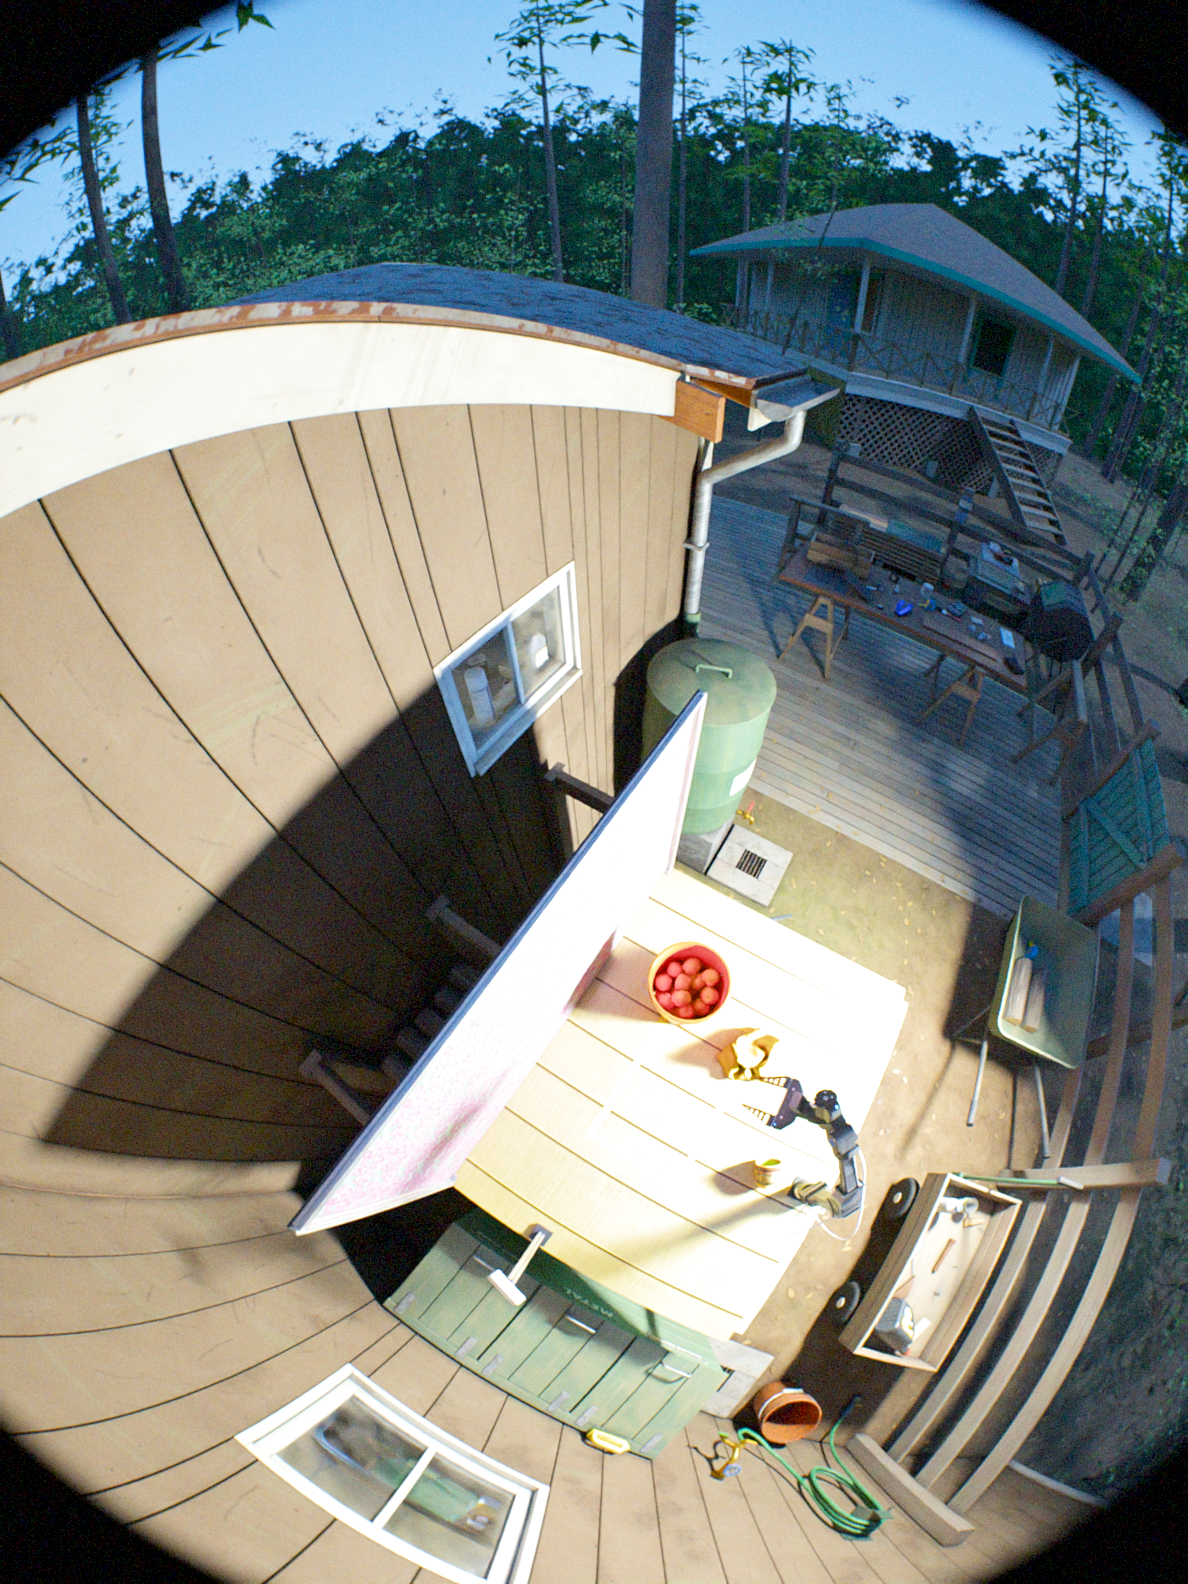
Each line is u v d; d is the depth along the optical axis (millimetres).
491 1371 1009
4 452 189
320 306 406
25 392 171
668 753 1247
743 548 5169
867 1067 1528
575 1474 609
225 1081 1040
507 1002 1028
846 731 3579
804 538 4912
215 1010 952
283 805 958
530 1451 674
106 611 483
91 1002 628
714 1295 1110
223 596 651
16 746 414
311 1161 1586
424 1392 783
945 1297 1272
